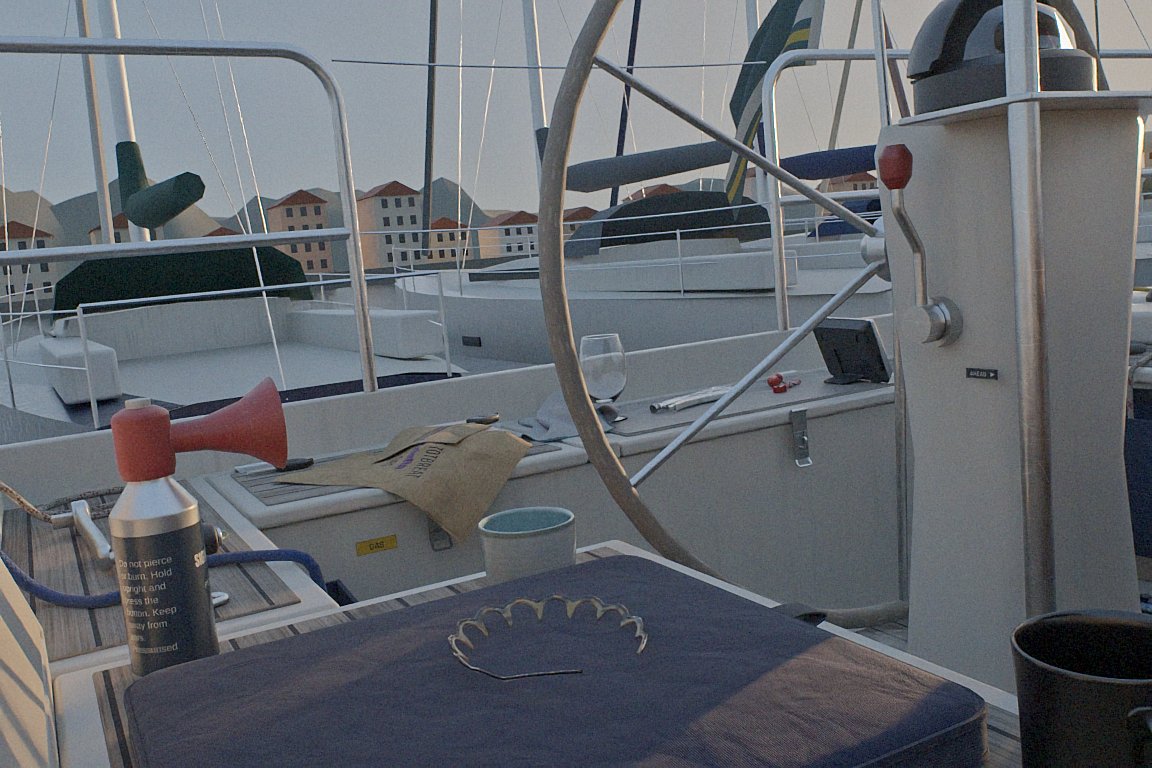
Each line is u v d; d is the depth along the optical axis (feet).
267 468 5.364
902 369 4.408
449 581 3.286
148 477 2.545
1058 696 1.459
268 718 2.008
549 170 3.591
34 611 3.335
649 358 6.865
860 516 6.270
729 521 5.797
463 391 6.247
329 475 5.029
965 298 3.612
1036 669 1.484
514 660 2.155
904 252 3.815
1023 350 3.154
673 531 5.619
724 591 2.544
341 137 5.798
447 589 3.170
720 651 2.110
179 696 2.176
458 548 5.020
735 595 2.511
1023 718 1.549
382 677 2.137
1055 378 3.549
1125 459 6.017
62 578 3.701
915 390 3.914
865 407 6.242
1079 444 3.650
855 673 1.977
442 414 6.193
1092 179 3.491
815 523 6.102
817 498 6.096
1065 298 3.517
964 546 3.798
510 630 2.331
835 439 6.130
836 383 6.549
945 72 3.621
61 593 3.375
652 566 2.780
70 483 5.254
